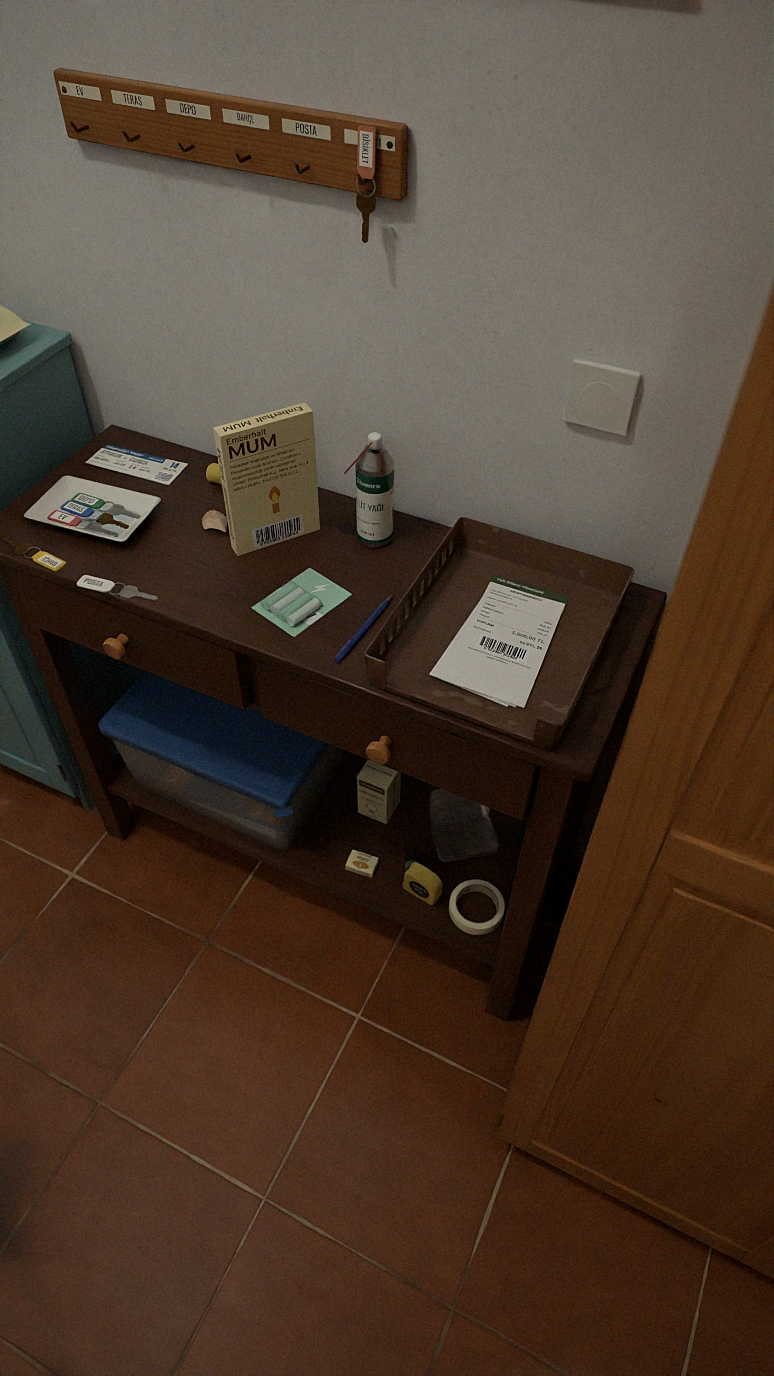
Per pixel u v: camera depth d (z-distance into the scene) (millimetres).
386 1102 1536
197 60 1028
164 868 1839
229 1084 1555
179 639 1217
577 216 957
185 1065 1576
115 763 1784
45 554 1264
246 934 1742
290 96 1008
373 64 946
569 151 918
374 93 965
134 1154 1481
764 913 745
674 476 1113
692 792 684
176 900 1791
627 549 1218
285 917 1766
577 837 1721
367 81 960
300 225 1110
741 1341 1314
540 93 894
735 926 768
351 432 1296
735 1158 1086
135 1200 1436
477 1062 1581
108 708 1861
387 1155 1480
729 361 988
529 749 1038
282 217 1114
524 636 1148
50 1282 1362
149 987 1671
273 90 1012
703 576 541
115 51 1065
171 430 1463
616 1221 1417
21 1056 1586
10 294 1418
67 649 1490
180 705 1625
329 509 1340
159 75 1061
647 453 1108
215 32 997
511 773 1085
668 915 802
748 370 449
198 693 1644
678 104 848
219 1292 1354
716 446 1062
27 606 1346
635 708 645
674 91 843
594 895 831
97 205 1227
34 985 1673
